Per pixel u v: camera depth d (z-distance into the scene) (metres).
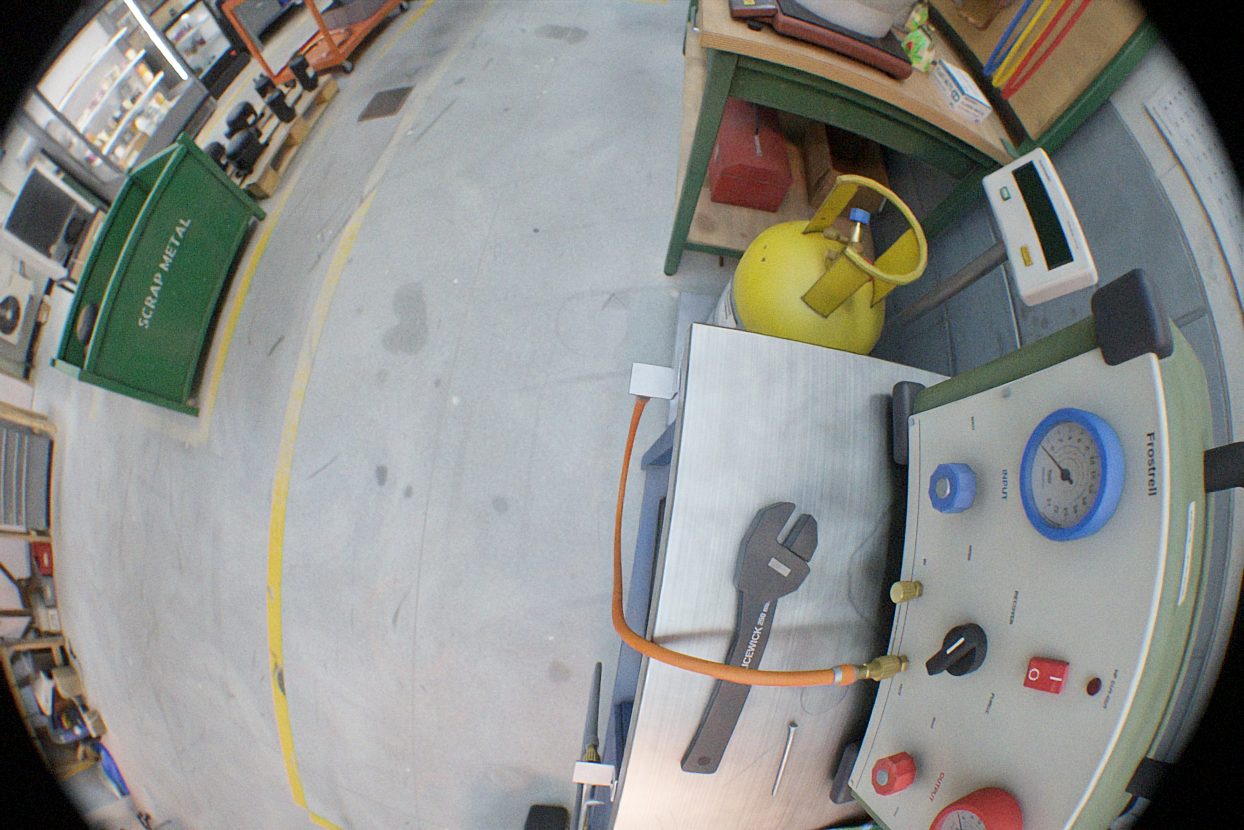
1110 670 0.057
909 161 0.898
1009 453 0.173
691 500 0.313
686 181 0.844
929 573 0.230
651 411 1.203
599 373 1.223
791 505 0.295
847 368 0.335
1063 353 0.136
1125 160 0.186
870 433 0.324
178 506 1.104
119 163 1.030
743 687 0.272
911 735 0.184
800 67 0.460
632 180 1.366
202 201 0.967
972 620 0.173
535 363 1.228
